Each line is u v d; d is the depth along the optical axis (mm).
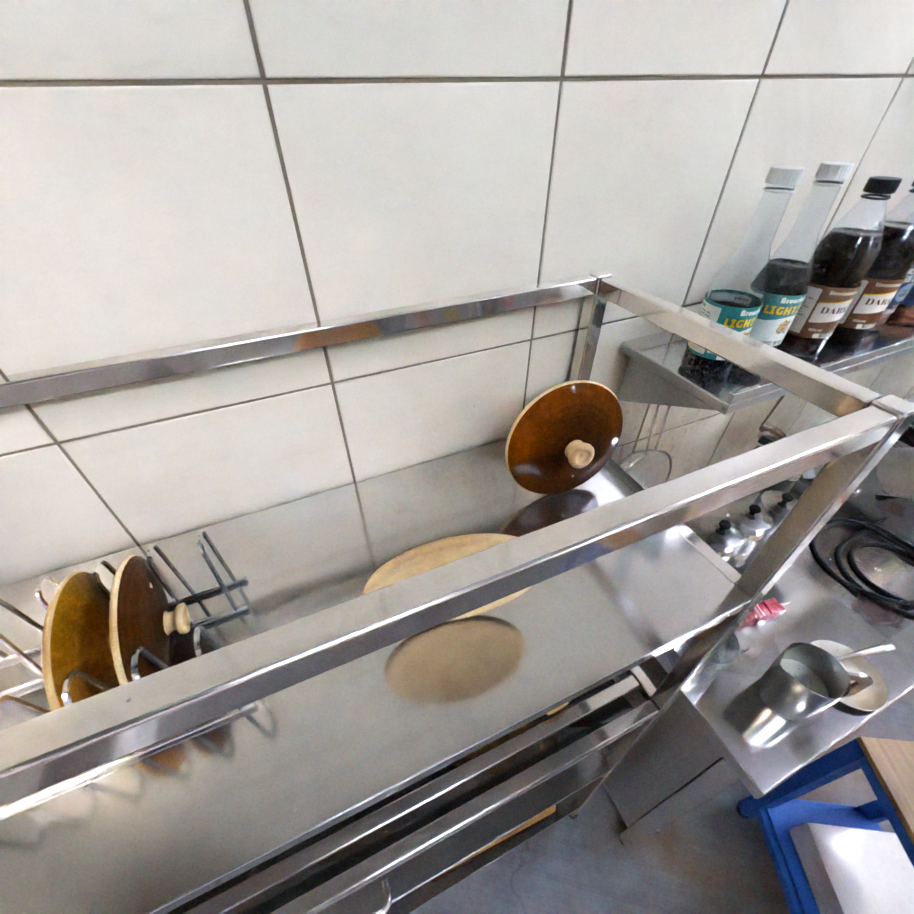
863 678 724
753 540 1052
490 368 651
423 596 218
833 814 1214
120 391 464
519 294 555
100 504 532
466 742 395
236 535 588
